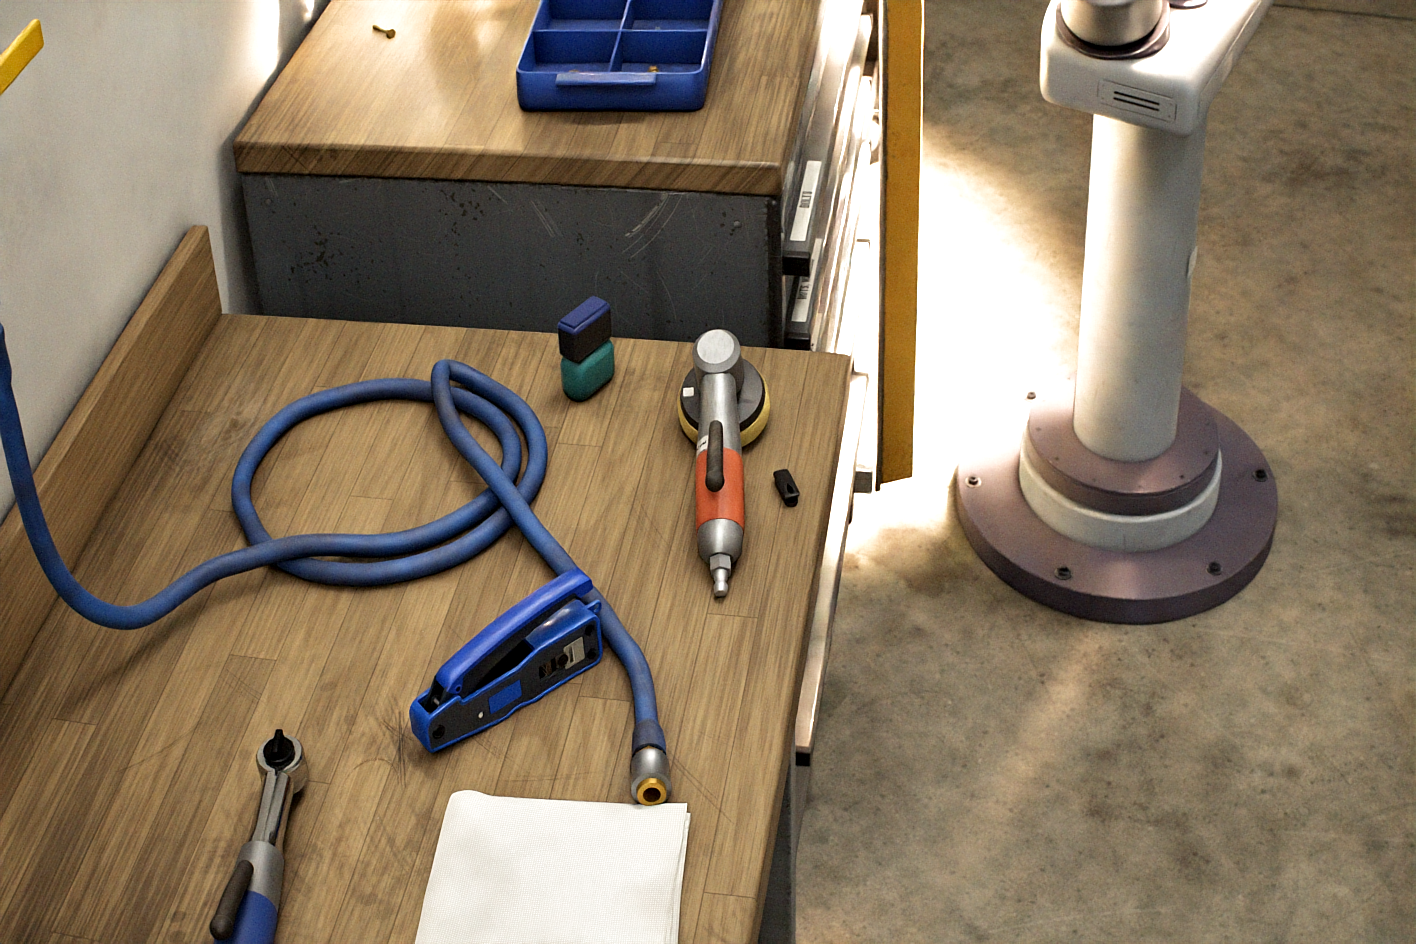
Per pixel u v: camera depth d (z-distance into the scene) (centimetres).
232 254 196.4
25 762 142.8
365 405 176.2
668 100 187.6
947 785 266.1
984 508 303.7
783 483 162.9
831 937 246.9
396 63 200.3
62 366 160.4
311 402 174.4
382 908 131.1
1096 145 274.1
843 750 272.3
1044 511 299.6
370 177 189.0
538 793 138.9
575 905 130.1
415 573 156.6
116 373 166.4
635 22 203.6
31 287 153.8
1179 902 247.2
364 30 207.1
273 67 203.5
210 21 185.9
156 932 129.8
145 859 135.0
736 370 164.0
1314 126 404.6
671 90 187.0
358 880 133.1
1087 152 397.8
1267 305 352.3
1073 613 290.4
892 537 307.0
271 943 126.3
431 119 190.1
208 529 163.6
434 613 154.2
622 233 187.3
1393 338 342.6
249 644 152.2
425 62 200.0
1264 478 305.5
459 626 152.9
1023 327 349.7
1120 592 287.0
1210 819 257.9
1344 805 257.7
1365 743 266.4
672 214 185.1
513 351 181.6
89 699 147.9
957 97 418.0
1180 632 286.7
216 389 179.4
